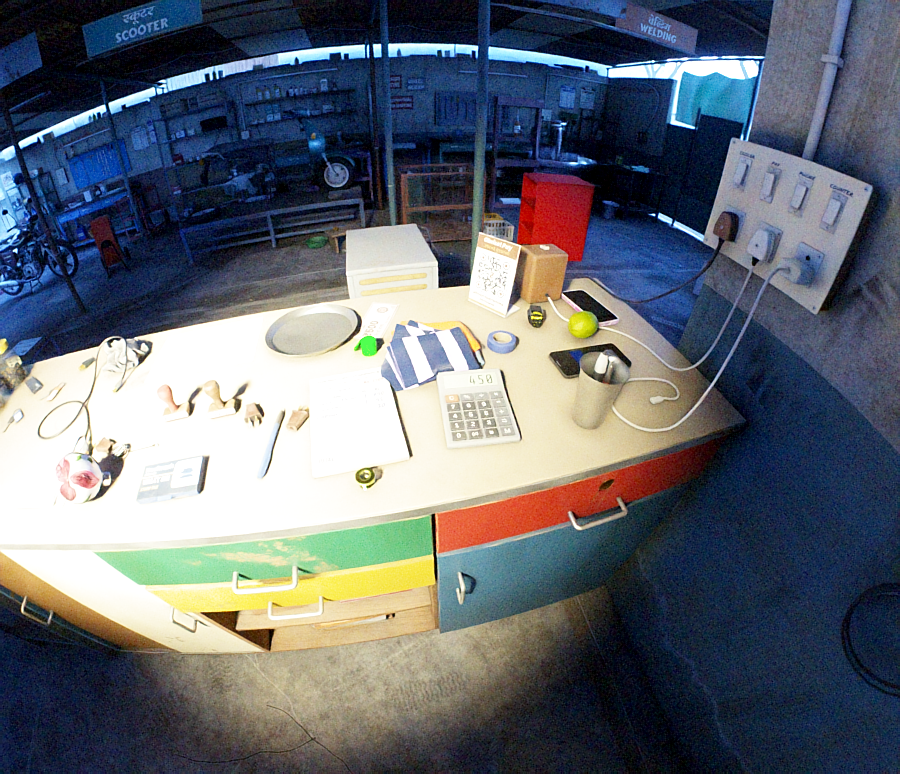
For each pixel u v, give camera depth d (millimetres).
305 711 856
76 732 617
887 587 275
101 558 405
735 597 607
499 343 693
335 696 902
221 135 4545
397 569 581
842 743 281
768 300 504
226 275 3231
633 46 3638
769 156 389
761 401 549
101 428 535
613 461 506
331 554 500
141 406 582
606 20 2853
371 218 4431
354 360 683
